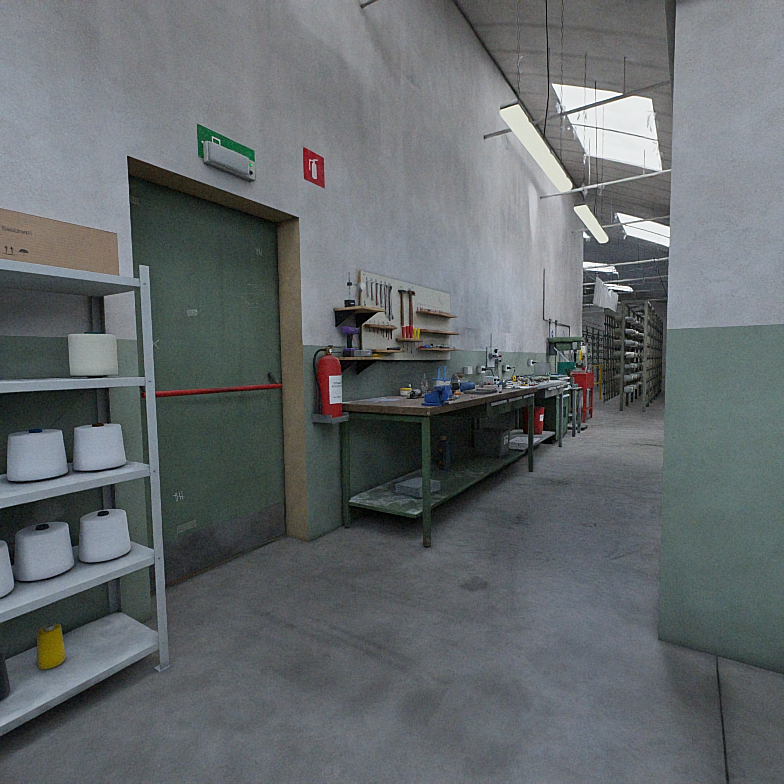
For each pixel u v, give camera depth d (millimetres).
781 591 1683
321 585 2425
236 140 2456
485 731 1456
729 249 1700
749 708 1535
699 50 1709
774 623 1701
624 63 4504
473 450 4995
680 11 1732
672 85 2286
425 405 2932
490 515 3482
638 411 10147
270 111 2646
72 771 1333
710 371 1756
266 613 2161
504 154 5910
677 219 1782
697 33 1709
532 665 1767
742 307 1690
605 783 1272
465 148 4903
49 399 1768
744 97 1647
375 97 3506
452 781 1284
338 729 1472
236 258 2724
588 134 6832
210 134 2322
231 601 2275
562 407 6115
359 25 3318
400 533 3143
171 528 2424
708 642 1819
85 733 1470
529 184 6841
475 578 2479
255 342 2860
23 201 1682
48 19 1732
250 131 2531
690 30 1720
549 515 3463
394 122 3736
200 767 1340
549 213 7835
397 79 3757
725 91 1675
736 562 1752
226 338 2680
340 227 3199
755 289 1666
